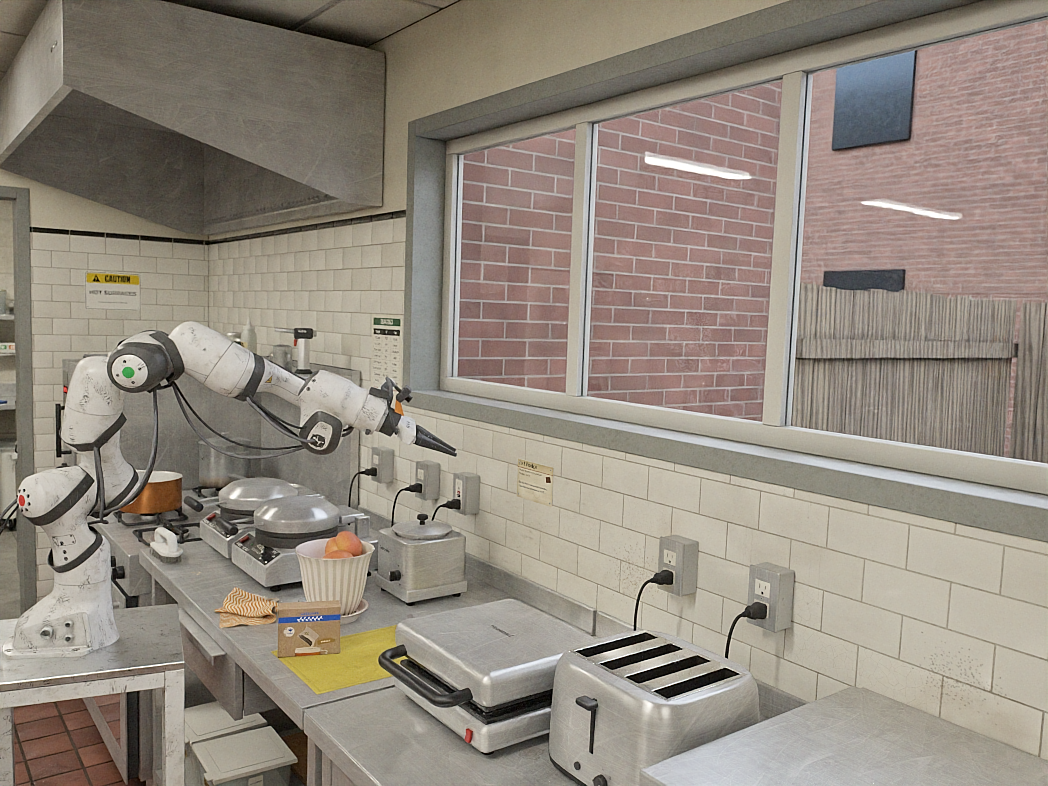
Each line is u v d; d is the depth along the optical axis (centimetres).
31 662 177.6
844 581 154.9
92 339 416.2
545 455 223.6
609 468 204.1
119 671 175.9
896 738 130.6
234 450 348.1
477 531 250.2
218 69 254.9
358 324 308.2
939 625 141.1
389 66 285.3
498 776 142.3
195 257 441.1
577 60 209.7
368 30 279.7
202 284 444.5
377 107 286.2
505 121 246.7
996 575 133.6
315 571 204.3
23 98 291.9
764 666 169.6
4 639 189.0
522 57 227.2
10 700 168.4
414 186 272.7
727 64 184.5
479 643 159.9
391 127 285.4
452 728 153.9
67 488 179.1
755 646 171.2
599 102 219.0
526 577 231.7
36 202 397.0
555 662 154.3
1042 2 135.7
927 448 153.6
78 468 184.6
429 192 276.1
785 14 160.6
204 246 443.4
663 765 120.3
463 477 246.0
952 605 139.3
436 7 258.1
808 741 128.7
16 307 402.1
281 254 364.7
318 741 158.2
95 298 415.1
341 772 159.2
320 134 275.4
